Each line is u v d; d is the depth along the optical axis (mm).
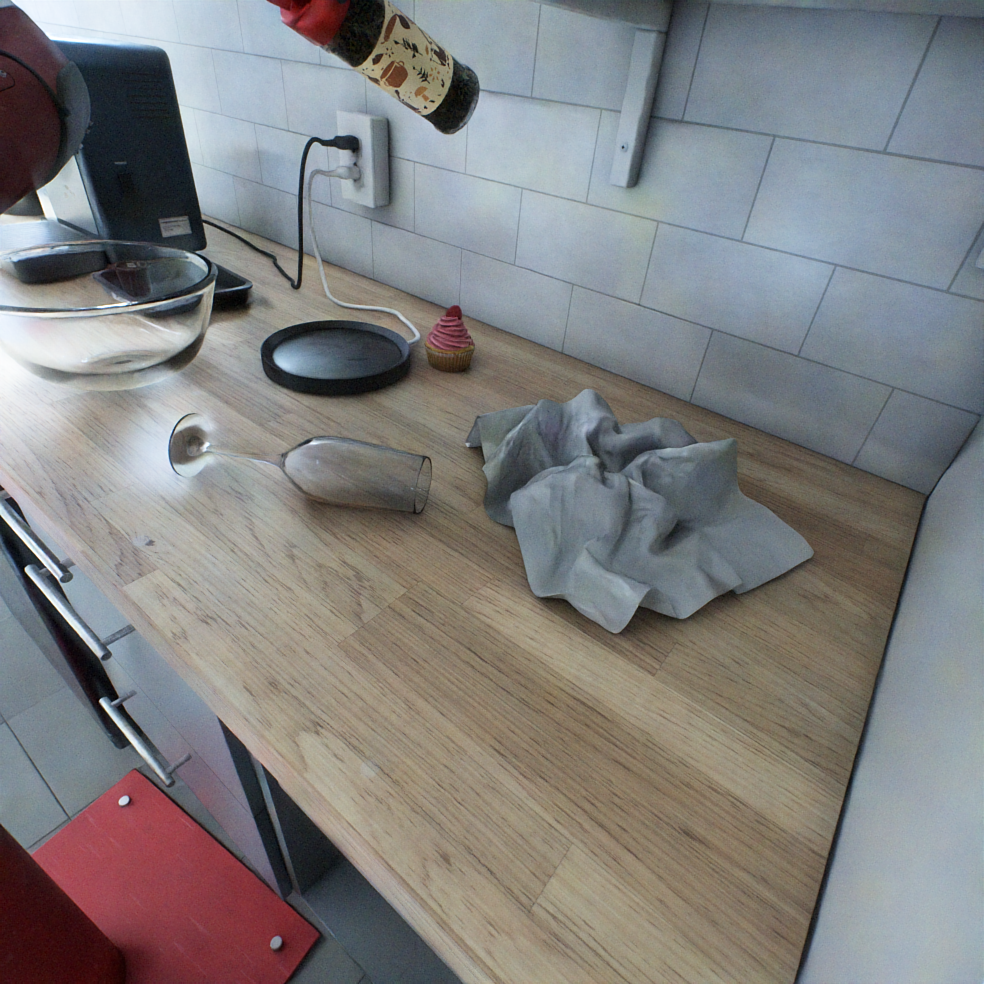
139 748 835
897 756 306
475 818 313
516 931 275
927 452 604
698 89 590
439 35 739
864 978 217
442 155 814
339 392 667
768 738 370
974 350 544
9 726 1230
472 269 868
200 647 382
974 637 288
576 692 383
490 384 733
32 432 555
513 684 383
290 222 1083
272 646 388
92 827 1078
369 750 338
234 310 843
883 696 391
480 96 740
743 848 315
